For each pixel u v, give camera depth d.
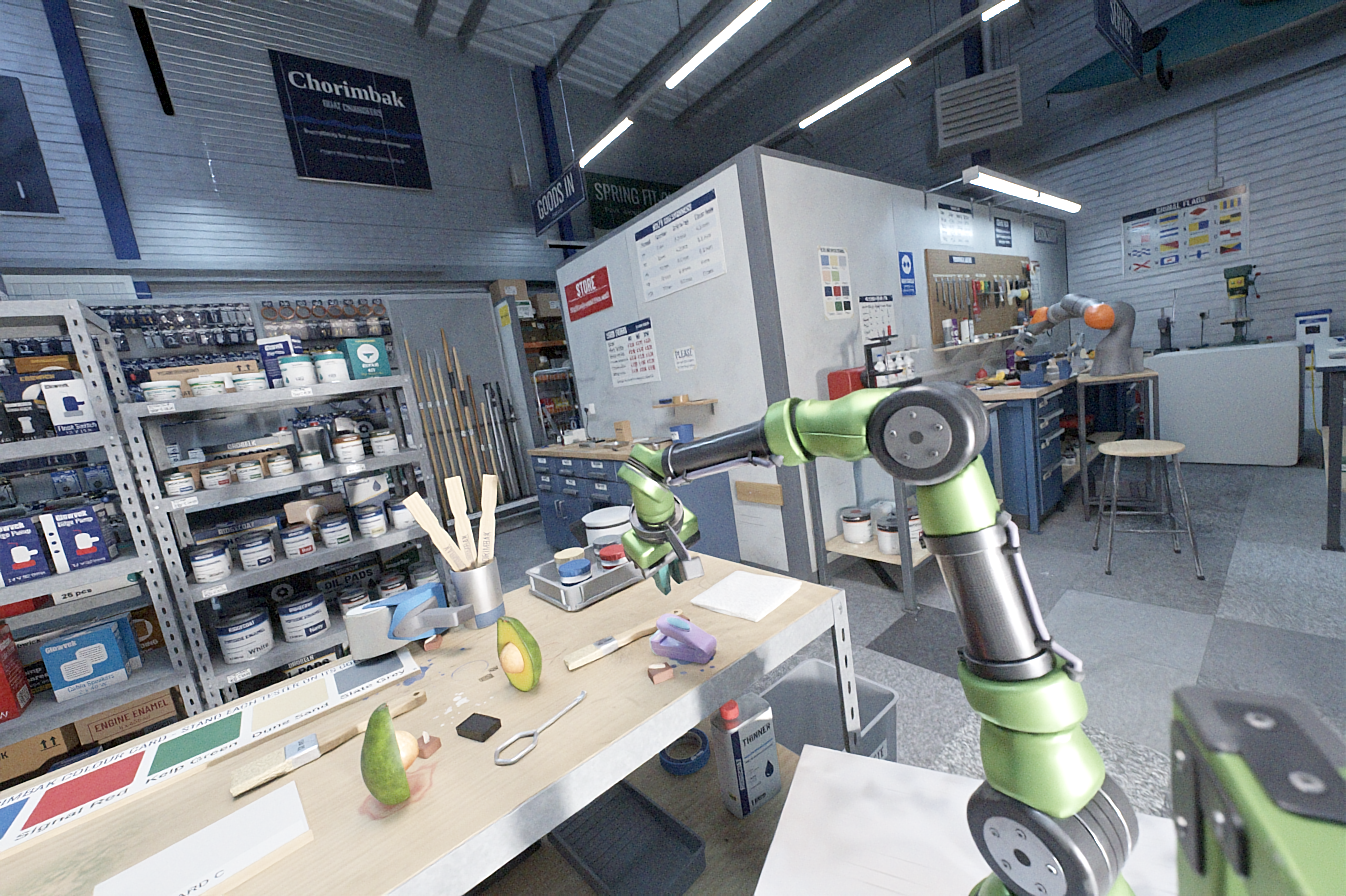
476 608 0.941
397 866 0.471
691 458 0.526
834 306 3.008
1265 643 1.889
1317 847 0.116
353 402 4.699
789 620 0.806
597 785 0.576
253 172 5.763
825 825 0.648
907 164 7.029
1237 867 0.131
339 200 6.276
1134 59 3.713
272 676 2.238
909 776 0.701
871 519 2.932
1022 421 3.157
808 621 0.819
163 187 5.314
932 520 0.380
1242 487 3.411
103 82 5.041
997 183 3.504
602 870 0.846
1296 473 3.511
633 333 3.663
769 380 2.787
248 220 5.739
